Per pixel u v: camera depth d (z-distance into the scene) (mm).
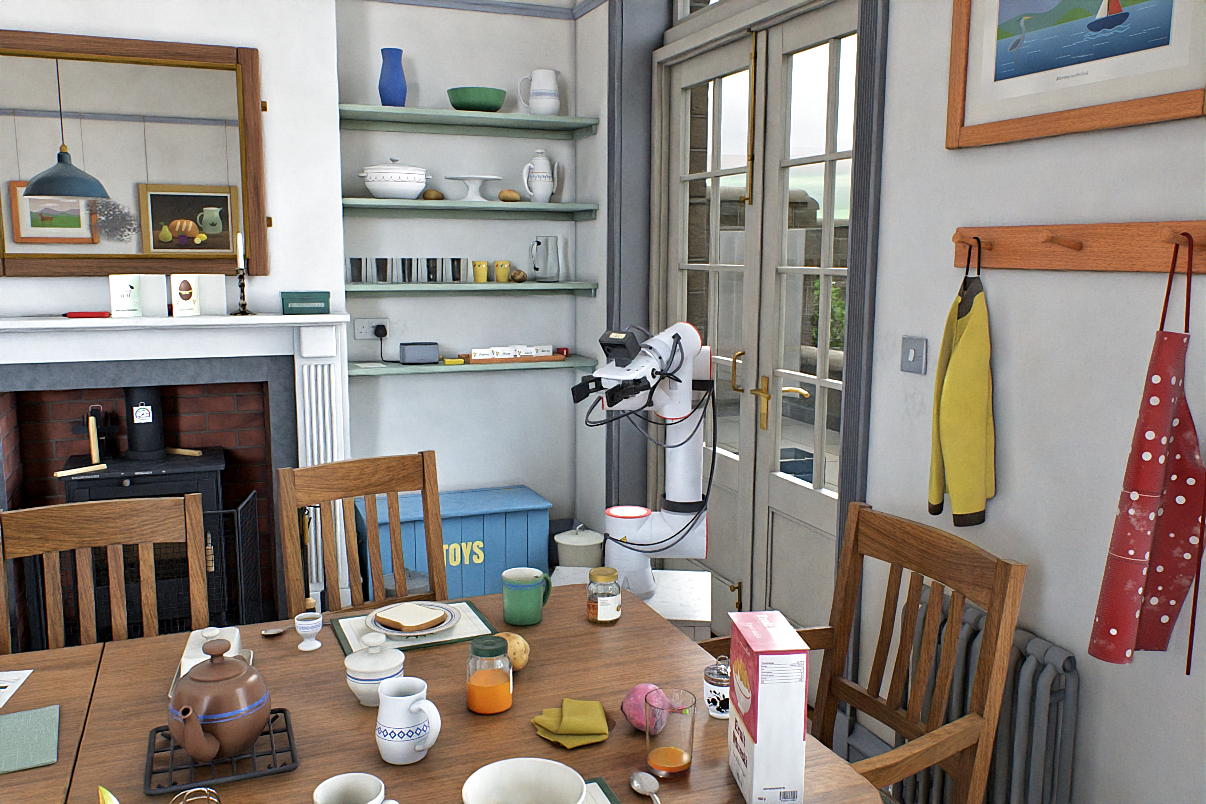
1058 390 2036
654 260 4131
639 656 1838
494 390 4582
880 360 2569
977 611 2166
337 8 4099
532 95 4264
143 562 2147
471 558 4240
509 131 4415
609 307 4216
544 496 4749
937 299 2358
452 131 4323
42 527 2070
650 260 4166
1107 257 1887
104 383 3607
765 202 3403
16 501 3722
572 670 1775
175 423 4062
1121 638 1700
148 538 2154
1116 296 1895
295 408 3867
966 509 2160
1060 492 2045
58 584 2086
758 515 3556
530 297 4581
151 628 2153
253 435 4181
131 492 3645
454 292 4428
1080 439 1991
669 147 4070
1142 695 1887
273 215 3748
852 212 2611
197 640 1727
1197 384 1749
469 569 4244
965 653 2163
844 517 2717
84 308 3559
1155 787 1871
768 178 3377
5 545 2033
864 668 2702
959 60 2207
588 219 4403
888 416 2551
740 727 1375
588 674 1759
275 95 3690
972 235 2213
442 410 4505
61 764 1443
